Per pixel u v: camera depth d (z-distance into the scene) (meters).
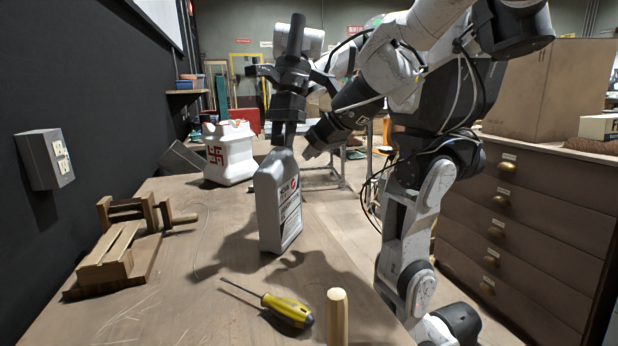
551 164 1.187
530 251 1.318
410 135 0.816
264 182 0.634
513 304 1.436
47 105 0.671
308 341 0.451
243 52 8.136
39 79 0.653
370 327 0.473
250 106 8.576
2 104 0.533
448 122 0.755
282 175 0.653
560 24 8.201
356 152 5.041
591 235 1.083
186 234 0.795
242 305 0.530
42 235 0.597
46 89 0.675
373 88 0.534
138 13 1.471
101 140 0.938
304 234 0.774
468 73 0.702
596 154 1.072
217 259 0.674
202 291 0.569
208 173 1.207
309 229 0.800
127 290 0.580
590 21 7.508
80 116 0.820
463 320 1.120
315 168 4.118
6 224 0.507
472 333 1.112
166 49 2.436
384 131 5.281
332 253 0.683
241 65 8.209
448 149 0.878
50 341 0.466
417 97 0.732
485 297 1.598
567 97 1.245
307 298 0.542
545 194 1.227
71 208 0.716
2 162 0.516
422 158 0.823
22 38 0.613
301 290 0.563
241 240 0.754
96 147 0.895
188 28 5.019
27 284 0.538
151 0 1.898
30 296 0.542
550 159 1.188
